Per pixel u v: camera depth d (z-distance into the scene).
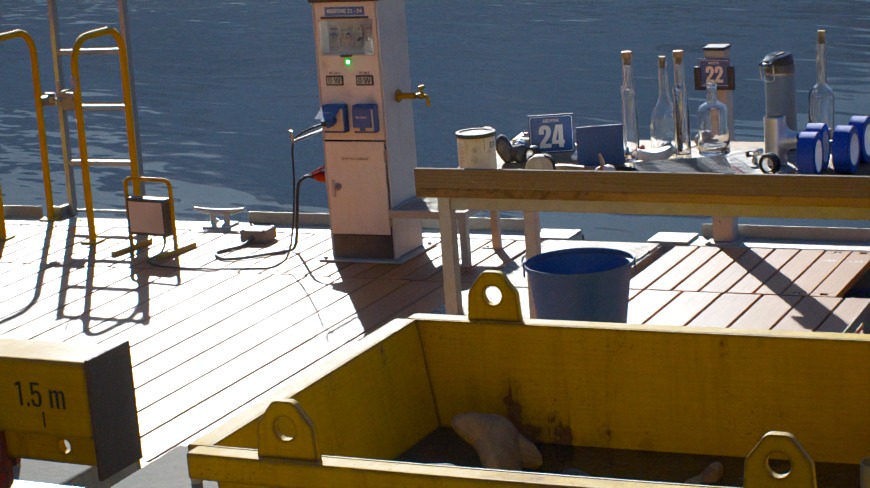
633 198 5.076
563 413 4.360
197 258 8.334
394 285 7.666
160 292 7.826
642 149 5.452
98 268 8.292
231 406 6.340
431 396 4.476
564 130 5.629
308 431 3.576
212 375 6.683
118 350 3.057
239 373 6.684
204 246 8.543
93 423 3.008
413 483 3.493
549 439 4.388
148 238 8.674
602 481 3.379
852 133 5.078
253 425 3.843
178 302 7.655
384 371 4.308
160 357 6.939
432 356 4.461
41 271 8.315
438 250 8.164
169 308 7.590
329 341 6.984
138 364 6.882
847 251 7.654
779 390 4.142
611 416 4.314
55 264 8.422
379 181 7.965
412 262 8.000
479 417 4.226
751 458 3.238
